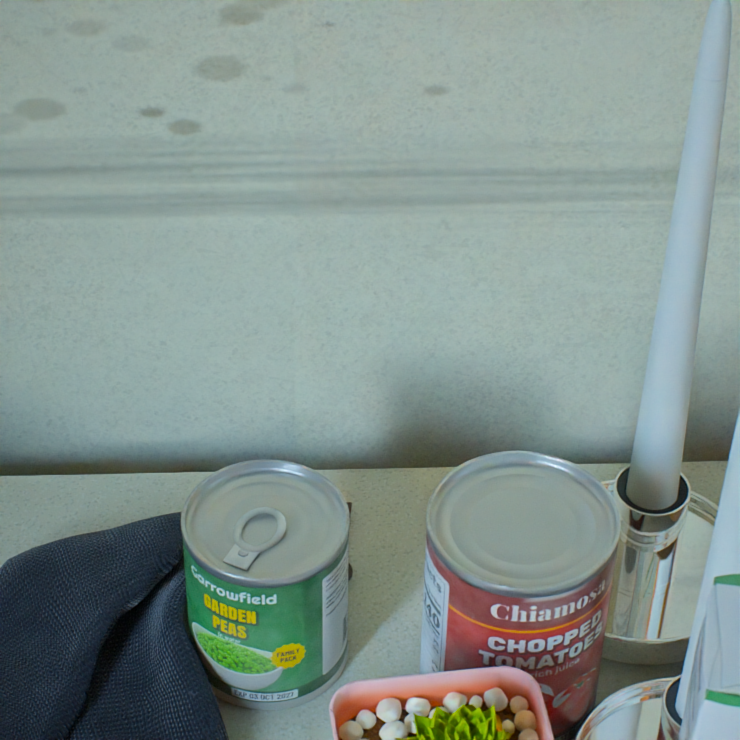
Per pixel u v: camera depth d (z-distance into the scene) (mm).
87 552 921
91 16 868
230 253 956
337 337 993
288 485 883
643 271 974
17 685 888
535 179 935
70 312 975
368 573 953
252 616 854
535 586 805
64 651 894
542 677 836
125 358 996
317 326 988
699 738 677
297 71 891
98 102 897
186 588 883
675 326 839
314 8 871
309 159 923
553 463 853
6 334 983
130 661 901
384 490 991
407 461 1050
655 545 913
